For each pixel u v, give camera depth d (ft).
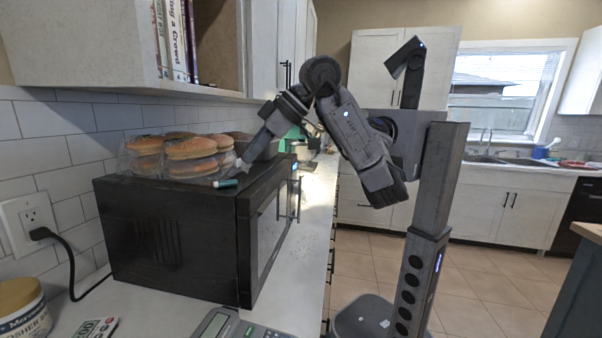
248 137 2.497
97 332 1.482
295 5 4.288
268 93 3.148
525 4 7.451
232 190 1.552
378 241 8.205
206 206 1.531
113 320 1.567
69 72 1.379
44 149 1.663
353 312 4.289
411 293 3.149
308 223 3.110
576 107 7.325
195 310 1.737
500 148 8.589
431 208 2.827
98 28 1.261
